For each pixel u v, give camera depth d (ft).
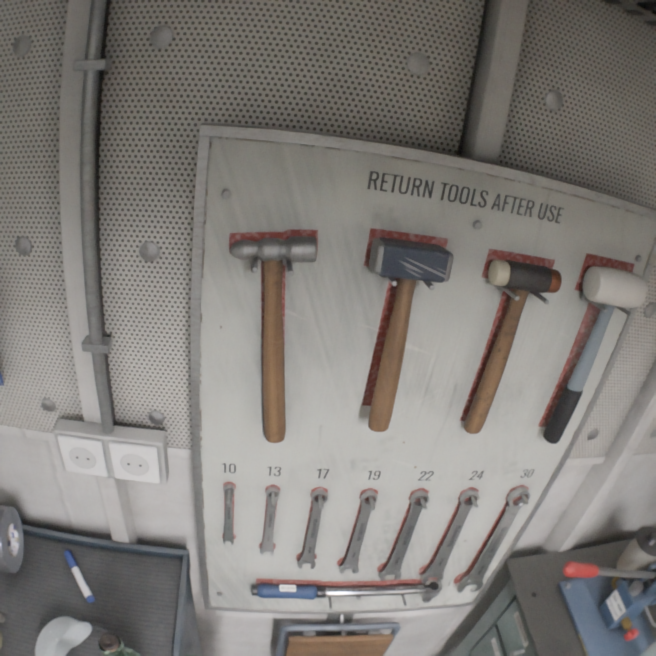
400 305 2.092
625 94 1.997
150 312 2.429
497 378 2.369
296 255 1.963
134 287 2.351
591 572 2.462
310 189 1.949
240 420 2.513
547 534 3.941
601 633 2.934
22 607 2.511
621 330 2.439
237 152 1.845
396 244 1.956
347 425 2.585
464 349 2.404
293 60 1.883
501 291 2.256
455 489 2.936
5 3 1.534
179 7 1.705
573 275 2.241
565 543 3.680
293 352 2.331
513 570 3.550
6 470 3.060
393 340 2.148
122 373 2.598
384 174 1.938
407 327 2.142
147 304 2.405
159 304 2.411
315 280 2.156
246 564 3.175
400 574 3.248
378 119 2.046
